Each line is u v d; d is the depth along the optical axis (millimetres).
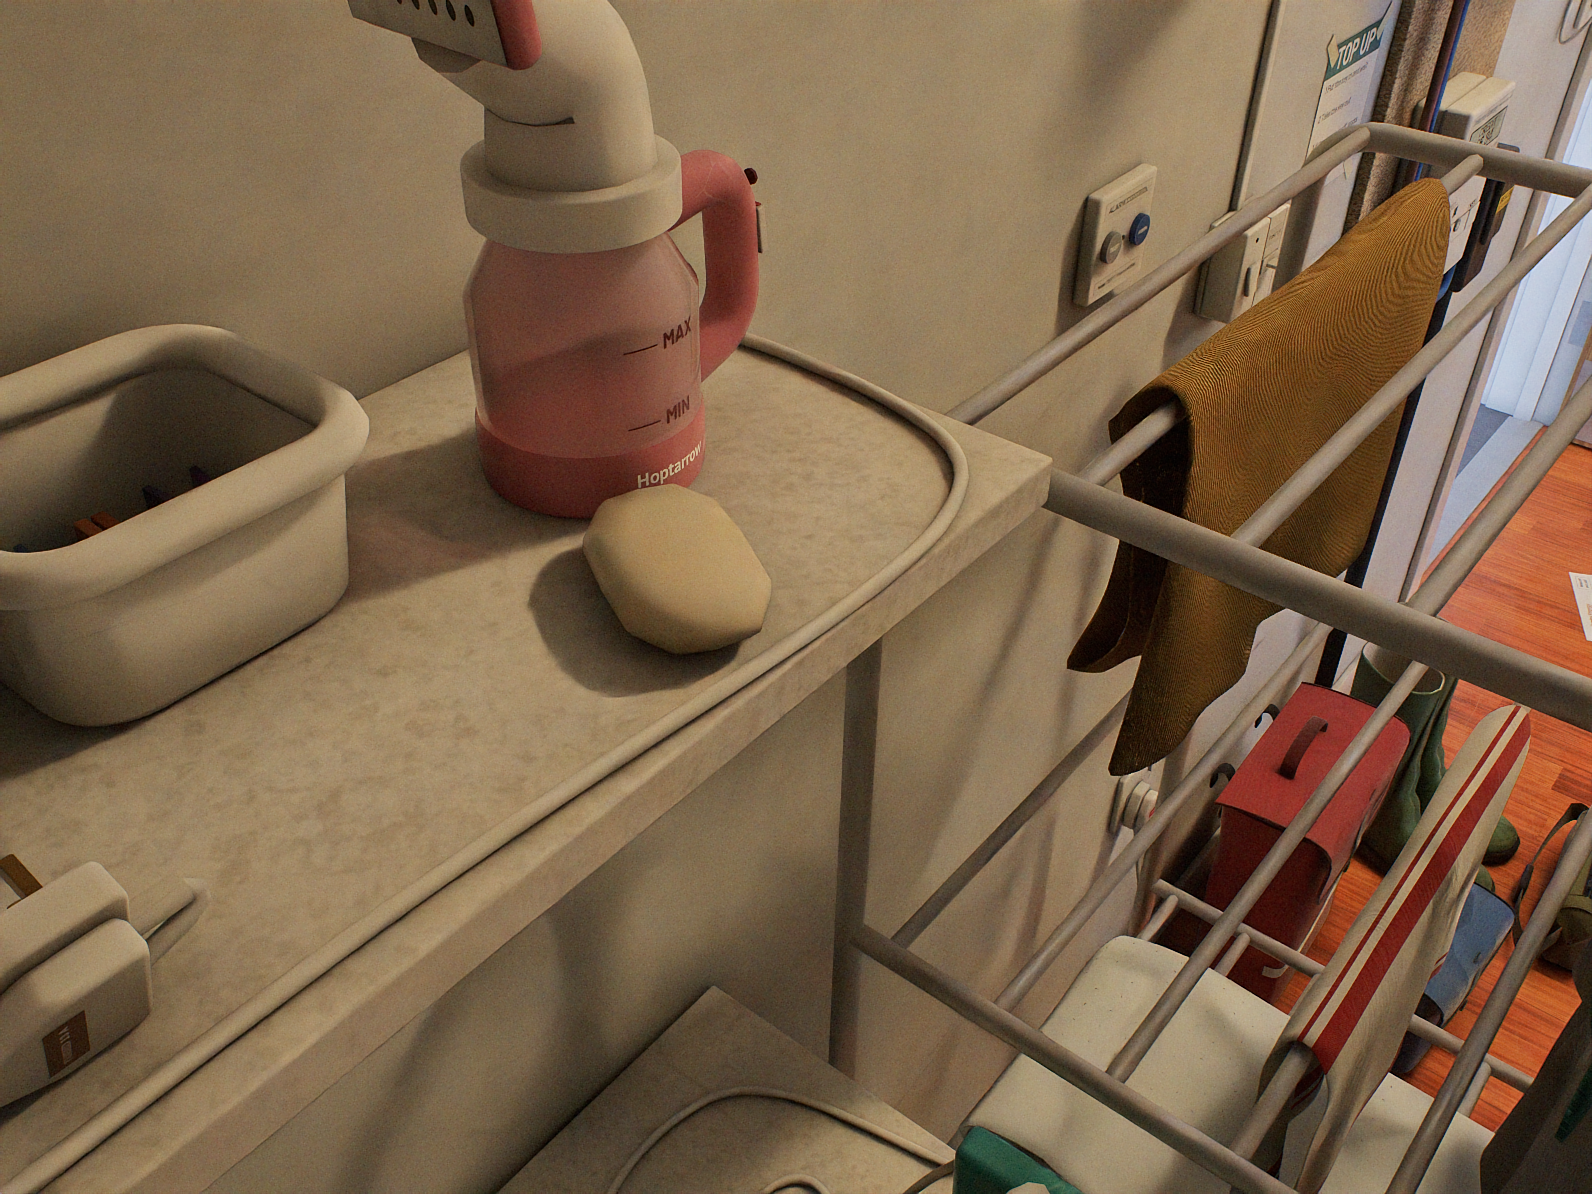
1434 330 1899
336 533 496
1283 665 1314
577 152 494
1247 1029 1483
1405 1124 1402
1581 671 2715
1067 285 1135
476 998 878
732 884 1081
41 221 500
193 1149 358
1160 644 910
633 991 1026
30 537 513
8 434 496
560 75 475
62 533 522
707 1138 1008
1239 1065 1456
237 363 510
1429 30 1536
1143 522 734
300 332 598
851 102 828
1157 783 1908
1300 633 2217
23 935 343
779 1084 1042
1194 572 894
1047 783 1189
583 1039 997
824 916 1235
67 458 515
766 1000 1208
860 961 1088
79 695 451
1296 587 695
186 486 550
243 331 577
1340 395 1011
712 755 479
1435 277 1081
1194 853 2229
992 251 1021
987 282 1033
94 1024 359
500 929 423
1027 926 1700
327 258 594
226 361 513
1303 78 1352
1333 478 1067
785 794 1092
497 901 417
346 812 440
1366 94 1501
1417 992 1233
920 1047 1564
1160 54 1107
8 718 470
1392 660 2229
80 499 523
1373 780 1975
